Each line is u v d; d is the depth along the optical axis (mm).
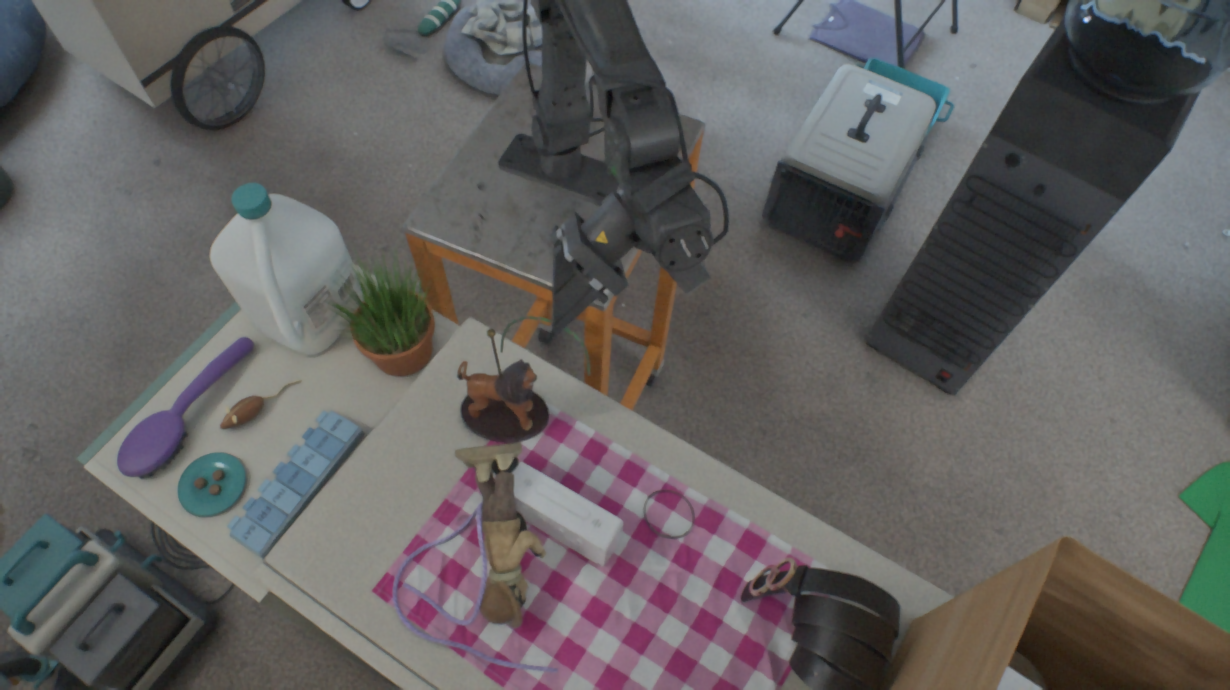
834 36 2757
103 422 1991
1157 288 2284
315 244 1051
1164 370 2149
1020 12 2865
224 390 1143
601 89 780
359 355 1177
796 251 2311
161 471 1080
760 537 956
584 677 874
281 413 1128
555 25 929
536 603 911
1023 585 644
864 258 2306
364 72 2625
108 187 2362
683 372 2107
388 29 2732
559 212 1213
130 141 2454
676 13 2811
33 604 1454
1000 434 2043
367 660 877
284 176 2399
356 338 1036
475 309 2185
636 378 1864
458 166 1253
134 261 2234
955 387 2050
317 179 2396
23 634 1478
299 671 1720
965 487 1969
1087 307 2244
